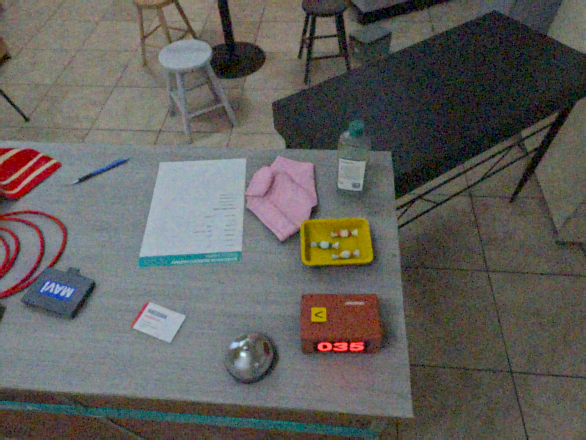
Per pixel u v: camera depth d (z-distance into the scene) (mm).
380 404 647
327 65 2894
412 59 1556
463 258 1898
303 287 777
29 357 717
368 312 661
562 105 1494
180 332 733
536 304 1748
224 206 906
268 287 780
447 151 1254
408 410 641
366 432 868
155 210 907
